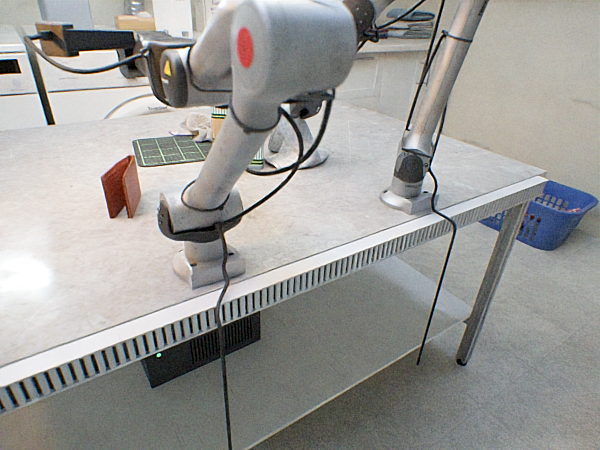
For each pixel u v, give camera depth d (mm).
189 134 1192
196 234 578
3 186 854
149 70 514
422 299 1419
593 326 1672
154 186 887
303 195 882
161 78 478
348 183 949
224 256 581
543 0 2249
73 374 490
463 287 1861
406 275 1538
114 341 502
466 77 2751
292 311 1336
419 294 1443
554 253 2152
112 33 562
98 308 548
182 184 903
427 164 778
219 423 980
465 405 1318
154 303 561
